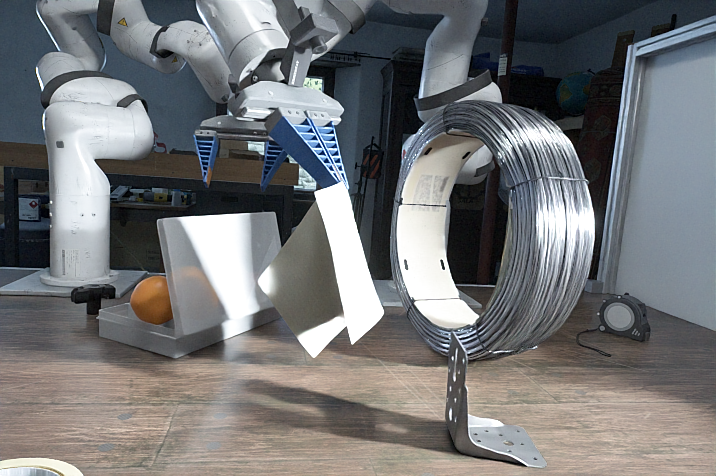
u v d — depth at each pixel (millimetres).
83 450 402
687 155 993
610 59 4358
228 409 487
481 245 2489
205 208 3229
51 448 402
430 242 804
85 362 574
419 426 481
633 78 1116
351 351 672
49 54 970
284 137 520
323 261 554
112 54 4601
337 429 464
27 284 858
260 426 460
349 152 5097
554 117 4826
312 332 568
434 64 906
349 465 408
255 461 404
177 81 4709
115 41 1036
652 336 848
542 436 479
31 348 603
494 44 5109
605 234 1179
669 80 1049
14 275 950
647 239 1088
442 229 814
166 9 4615
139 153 923
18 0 4432
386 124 5034
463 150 737
